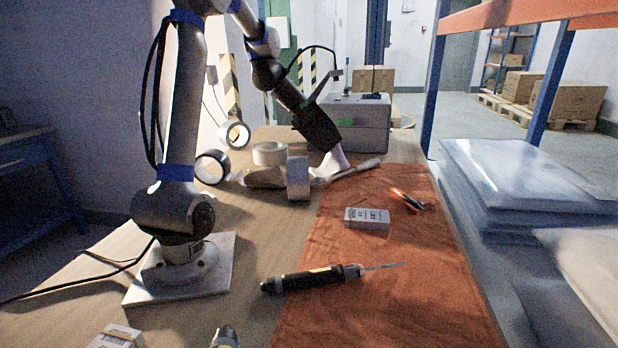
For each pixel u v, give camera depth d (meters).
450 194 0.946
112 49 1.444
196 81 0.437
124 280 0.466
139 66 1.453
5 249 1.511
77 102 1.623
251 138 1.172
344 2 5.887
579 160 2.834
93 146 1.735
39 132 1.596
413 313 0.392
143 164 1.714
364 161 0.834
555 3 0.351
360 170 0.812
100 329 0.385
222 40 1.315
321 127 0.722
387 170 0.835
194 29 0.438
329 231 0.570
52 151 1.695
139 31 1.377
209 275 0.458
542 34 5.061
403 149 0.999
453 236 0.544
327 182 0.734
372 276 0.457
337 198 0.692
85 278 0.463
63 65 1.541
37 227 1.693
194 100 0.436
